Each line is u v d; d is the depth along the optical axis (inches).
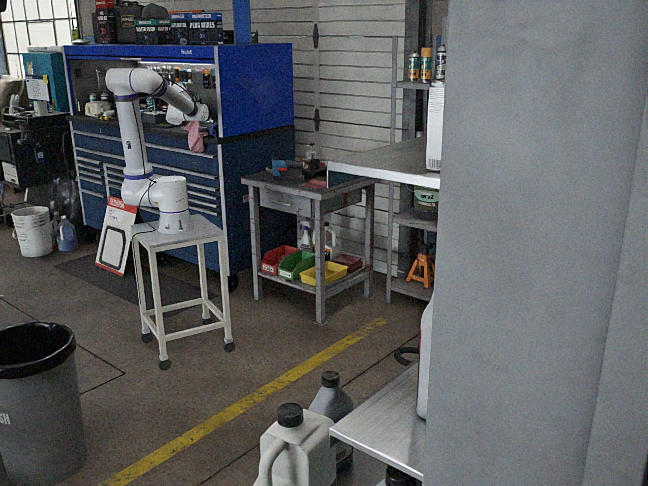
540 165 15.43
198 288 177.57
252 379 132.14
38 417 96.30
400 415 35.10
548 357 16.70
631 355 14.65
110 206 193.85
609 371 15.11
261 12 189.42
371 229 164.04
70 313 163.40
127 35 182.52
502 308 17.23
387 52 164.81
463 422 19.19
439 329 18.83
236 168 160.80
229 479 102.82
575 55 14.18
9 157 213.74
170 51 159.14
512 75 15.27
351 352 142.57
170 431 115.26
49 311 164.65
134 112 125.10
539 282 16.29
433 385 19.57
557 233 15.62
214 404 123.48
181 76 196.65
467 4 15.52
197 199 167.08
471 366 18.43
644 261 13.88
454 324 18.43
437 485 20.61
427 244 164.04
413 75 147.54
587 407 16.34
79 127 197.72
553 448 17.34
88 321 158.86
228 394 126.82
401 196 174.13
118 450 110.06
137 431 115.29
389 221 159.38
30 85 227.89
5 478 102.98
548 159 15.26
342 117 180.17
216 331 153.08
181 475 103.81
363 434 33.51
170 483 101.96
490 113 15.92
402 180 26.55
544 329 16.56
